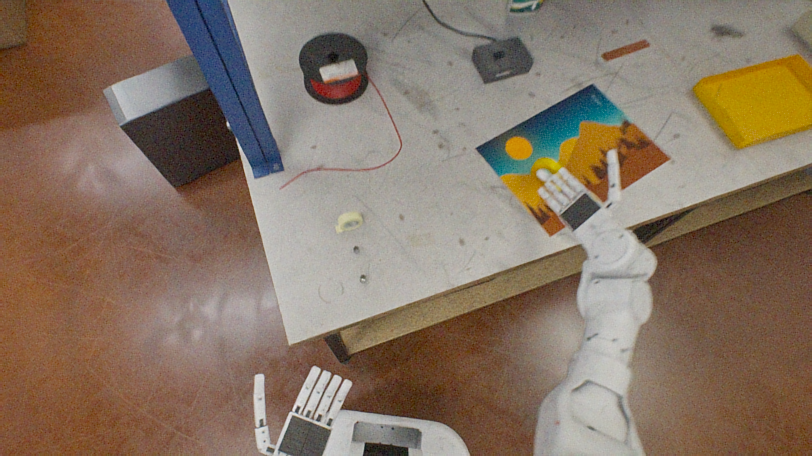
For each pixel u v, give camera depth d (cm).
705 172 109.8
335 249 98.4
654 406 166.7
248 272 184.0
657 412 165.8
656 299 184.3
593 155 111.0
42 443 155.6
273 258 97.1
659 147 112.6
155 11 245.7
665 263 191.3
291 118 113.0
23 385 163.3
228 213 195.1
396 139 111.3
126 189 198.6
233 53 76.0
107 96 161.1
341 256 97.7
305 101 115.5
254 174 105.2
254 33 125.1
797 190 188.8
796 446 162.3
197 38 70.9
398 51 123.8
